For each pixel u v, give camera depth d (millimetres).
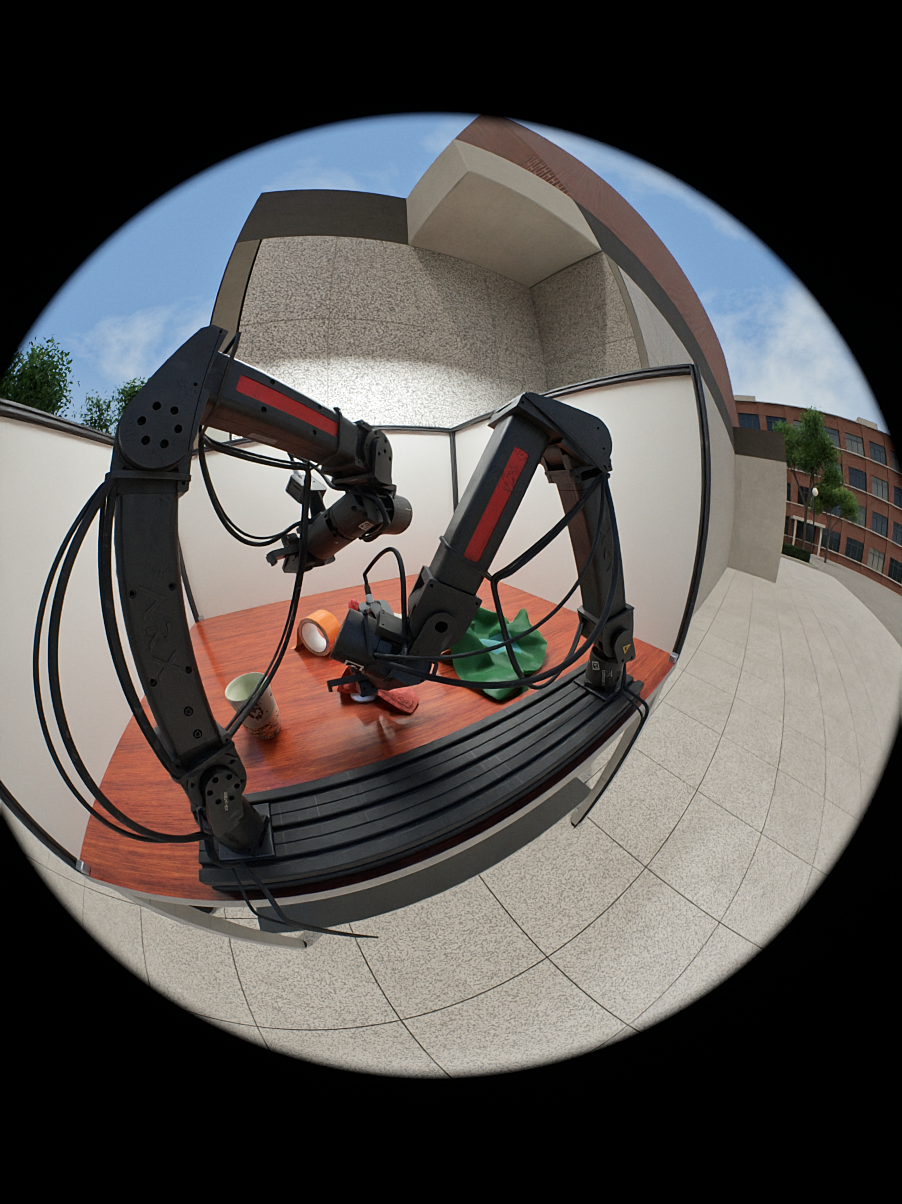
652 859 489
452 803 242
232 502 811
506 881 602
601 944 246
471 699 461
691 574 423
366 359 878
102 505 69
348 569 1102
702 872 303
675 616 473
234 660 591
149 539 108
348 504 302
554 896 499
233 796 149
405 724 412
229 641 690
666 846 509
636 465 482
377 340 860
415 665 306
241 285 459
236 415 150
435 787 262
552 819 661
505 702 444
